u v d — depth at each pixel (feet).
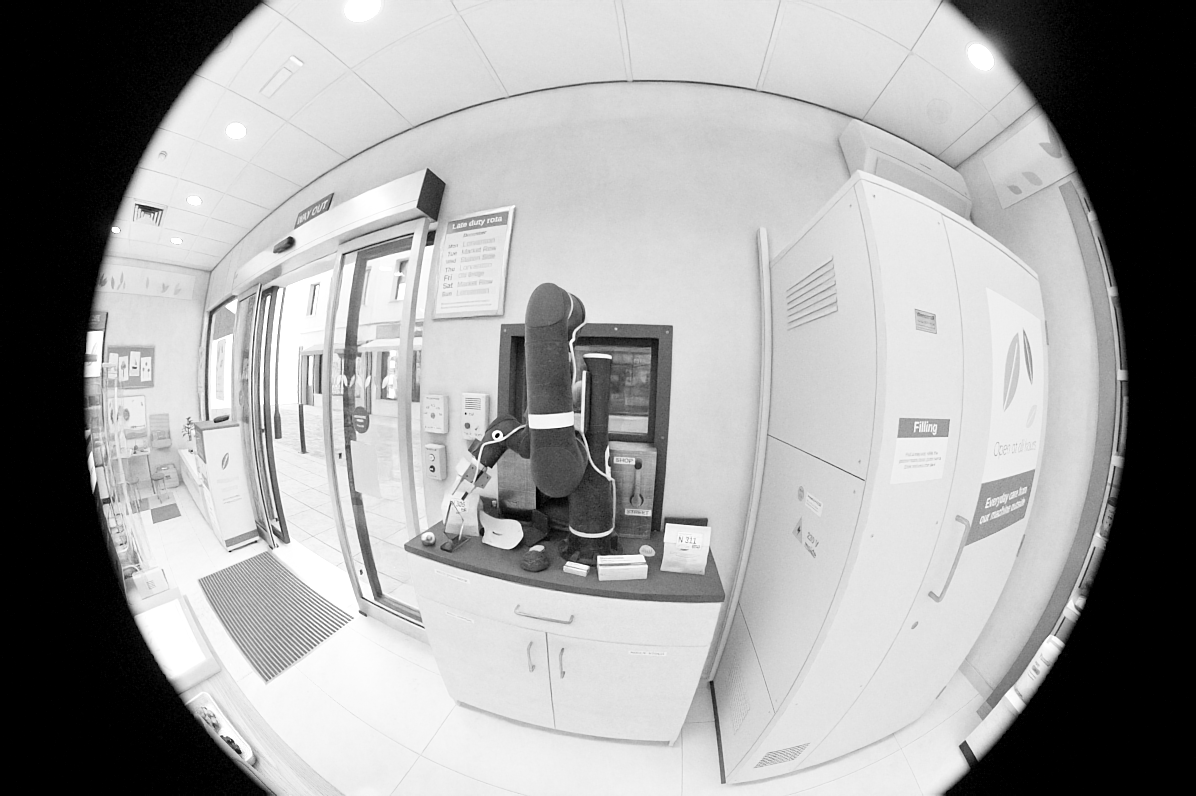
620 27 2.365
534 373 2.359
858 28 1.135
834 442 1.941
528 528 3.617
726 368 3.552
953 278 1.237
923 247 1.274
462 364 3.990
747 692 2.302
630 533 3.512
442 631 2.783
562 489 2.421
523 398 4.161
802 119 3.173
